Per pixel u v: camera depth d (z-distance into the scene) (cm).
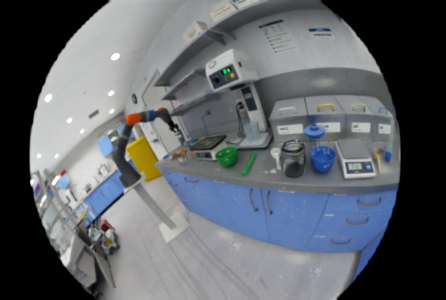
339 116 32.9
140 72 162.8
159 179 332.7
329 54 29.5
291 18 27.3
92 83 92.3
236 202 71.9
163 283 69.7
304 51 42.1
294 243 59.1
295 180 37.9
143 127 283.8
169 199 223.4
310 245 49.2
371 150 18.7
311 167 38.3
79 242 51.4
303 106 52.6
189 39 66.6
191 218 160.0
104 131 318.7
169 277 78.1
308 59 44.3
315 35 26.5
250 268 72.2
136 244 131.8
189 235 132.6
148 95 186.5
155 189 285.3
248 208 67.7
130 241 139.1
